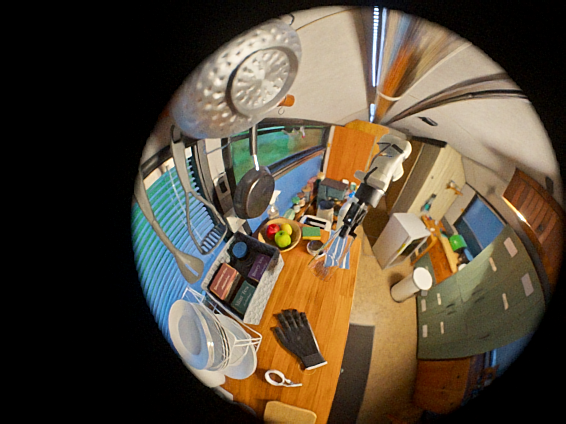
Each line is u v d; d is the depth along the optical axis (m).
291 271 0.481
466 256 1.102
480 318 0.459
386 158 0.318
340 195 1.090
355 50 0.119
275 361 0.188
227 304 0.254
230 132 0.093
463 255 1.159
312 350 0.261
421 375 0.531
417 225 1.610
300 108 0.445
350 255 0.623
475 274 0.776
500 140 0.213
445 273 1.235
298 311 0.368
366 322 1.271
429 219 2.054
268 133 0.459
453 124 0.527
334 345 0.301
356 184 1.724
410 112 0.798
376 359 0.877
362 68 0.239
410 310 1.462
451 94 0.209
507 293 0.306
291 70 0.072
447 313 0.898
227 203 0.333
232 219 0.351
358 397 0.394
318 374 0.195
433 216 2.124
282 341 0.255
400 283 1.521
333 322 0.370
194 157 0.127
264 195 0.358
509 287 0.311
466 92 0.130
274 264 0.391
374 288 1.671
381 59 0.147
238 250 0.355
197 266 0.121
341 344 0.308
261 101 0.090
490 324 0.310
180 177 0.062
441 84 0.193
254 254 0.468
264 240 0.521
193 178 0.157
